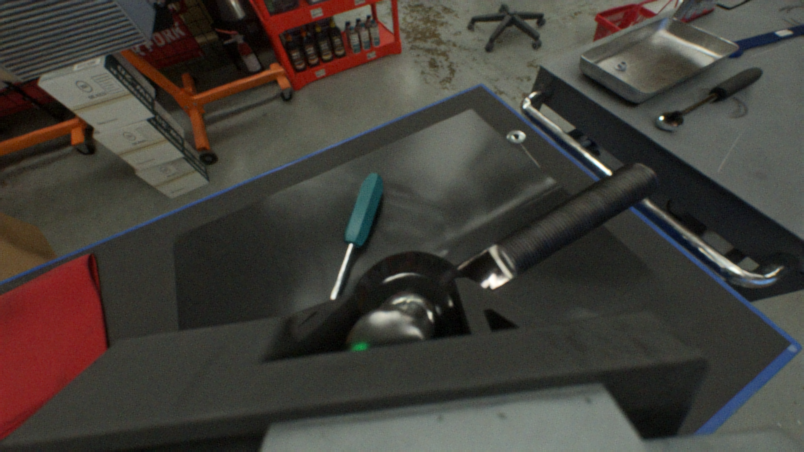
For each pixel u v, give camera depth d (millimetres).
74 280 308
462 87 1886
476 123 424
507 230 325
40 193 1589
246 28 2045
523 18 2128
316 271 313
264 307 295
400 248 321
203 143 1587
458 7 2484
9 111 1765
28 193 1594
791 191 357
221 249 334
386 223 340
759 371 243
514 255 116
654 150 424
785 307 1072
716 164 386
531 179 363
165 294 310
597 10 2323
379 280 99
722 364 248
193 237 345
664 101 457
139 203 1512
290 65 1837
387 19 2439
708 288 282
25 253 1212
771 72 480
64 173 1663
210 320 291
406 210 349
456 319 84
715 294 278
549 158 381
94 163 1694
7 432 247
